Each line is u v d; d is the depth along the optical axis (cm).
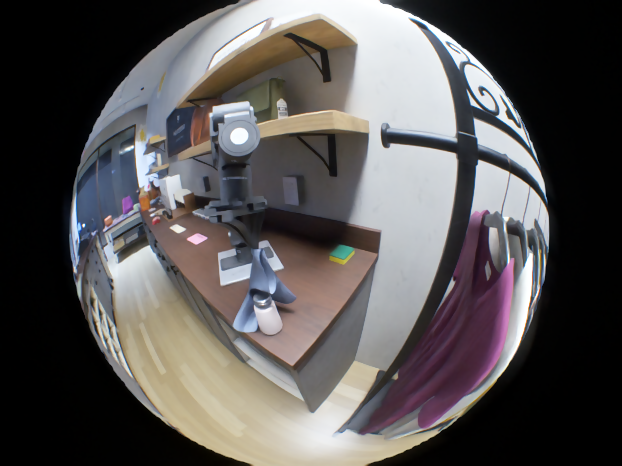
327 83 53.2
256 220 36.5
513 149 22.3
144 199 166.9
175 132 134.6
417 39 23.6
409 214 57.6
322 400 76.2
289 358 34.7
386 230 64.8
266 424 63.6
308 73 54.6
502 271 13.4
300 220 84.0
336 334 54.0
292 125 42.4
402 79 38.9
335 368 69.5
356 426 54.0
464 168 19.4
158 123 175.6
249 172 30.5
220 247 80.3
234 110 26.4
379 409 47.7
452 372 16.0
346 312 56.0
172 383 74.3
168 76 125.1
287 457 31.6
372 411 62.3
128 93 94.6
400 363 41.2
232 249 76.2
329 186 71.5
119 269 204.3
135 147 251.9
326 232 78.4
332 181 69.9
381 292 76.1
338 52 44.1
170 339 116.3
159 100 159.3
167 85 130.8
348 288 53.9
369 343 93.6
